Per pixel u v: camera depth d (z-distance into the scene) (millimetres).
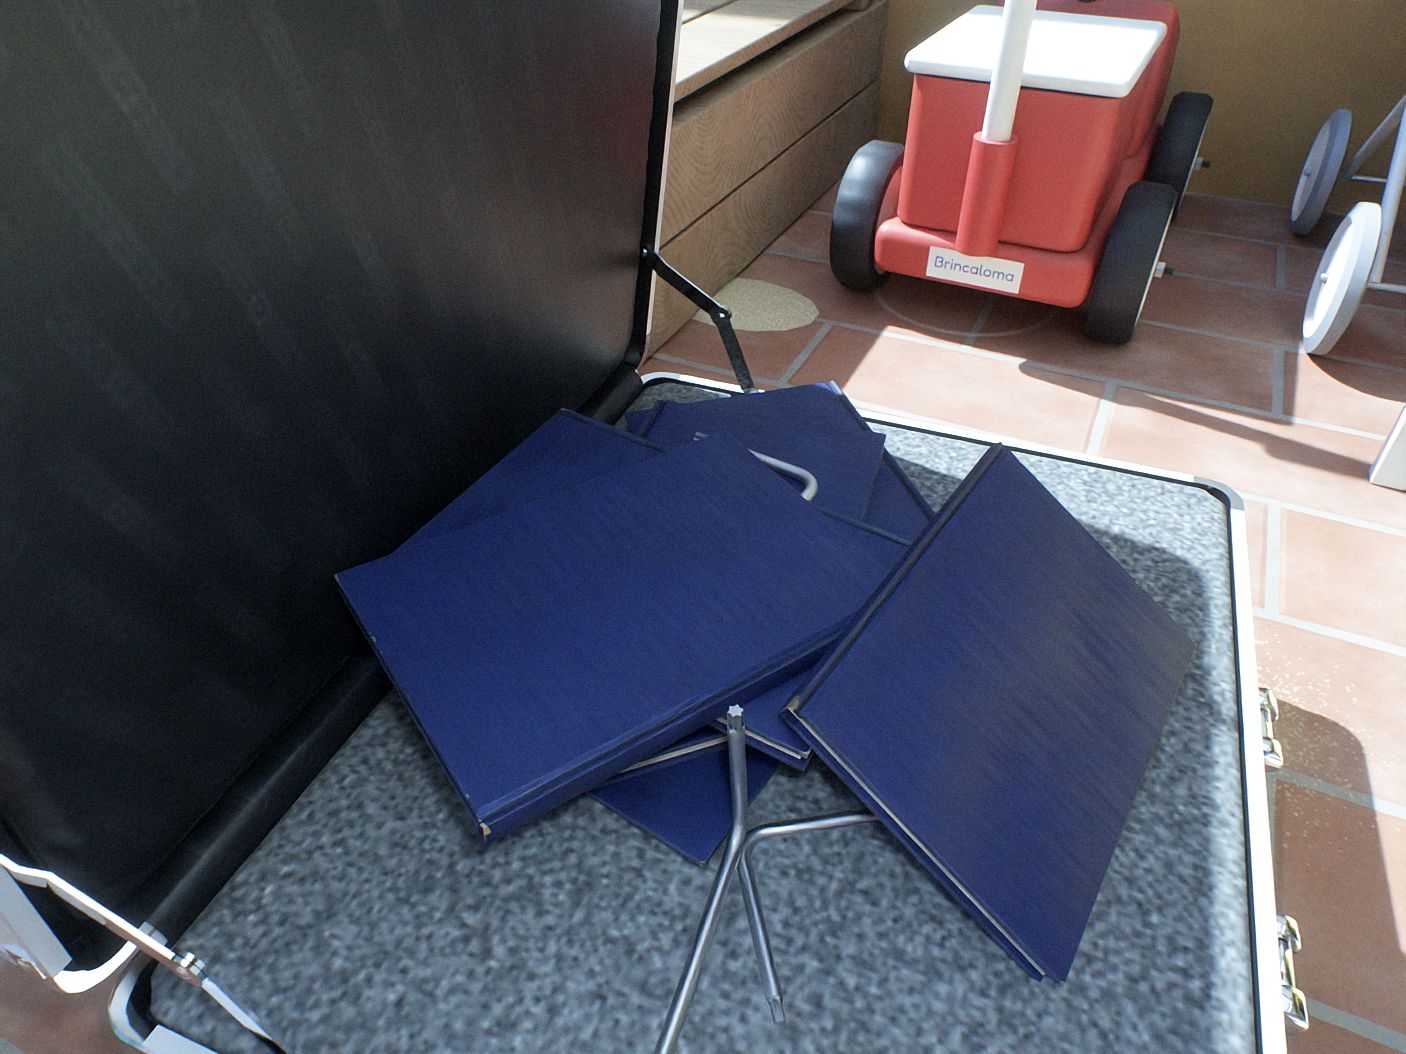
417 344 368
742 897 347
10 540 230
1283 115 1177
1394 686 599
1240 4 1133
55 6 196
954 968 327
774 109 1028
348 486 357
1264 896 346
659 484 423
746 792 347
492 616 358
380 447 368
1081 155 817
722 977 324
